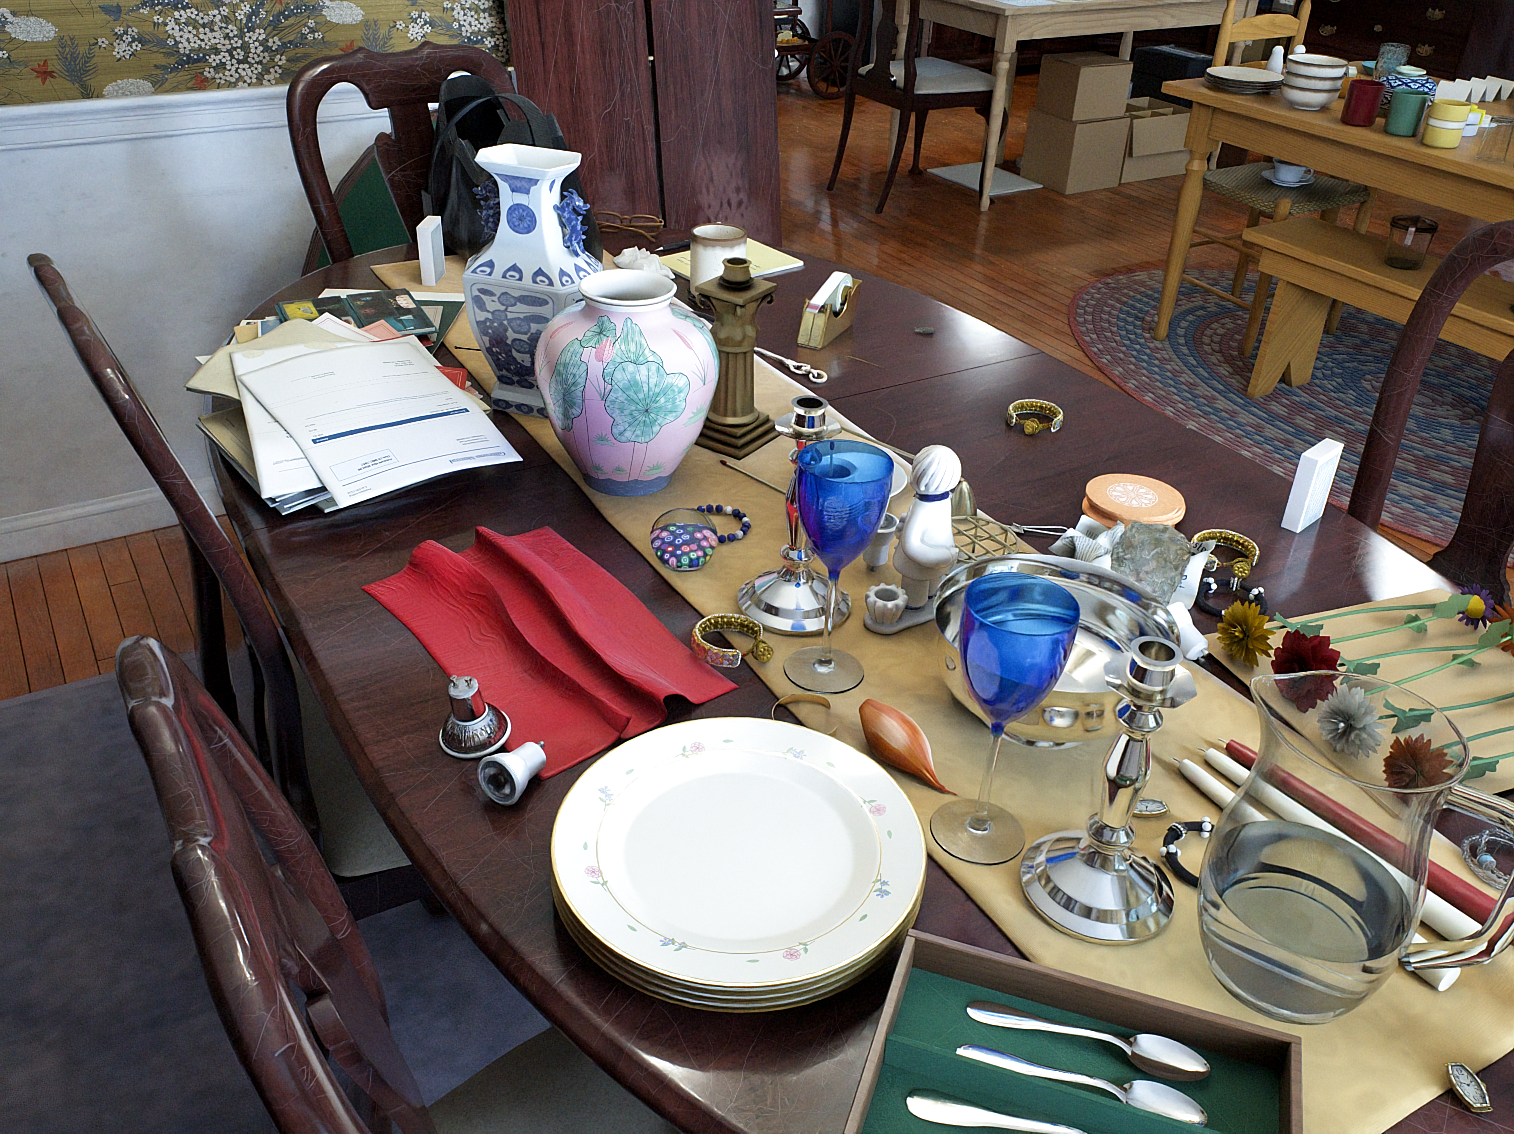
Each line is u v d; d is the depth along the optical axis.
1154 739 1.101
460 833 0.979
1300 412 3.512
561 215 1.482
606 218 2.840
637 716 1.103
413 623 1.212
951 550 1.206
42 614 2.514
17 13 2.253
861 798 0.973
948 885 0.951
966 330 1.897
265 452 1.358
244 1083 1.641
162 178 2.494
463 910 0.921
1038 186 5.350
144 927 1.850
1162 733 1.108
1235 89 3.477
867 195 5.173
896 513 1.419
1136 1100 0.789
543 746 1.037
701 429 1.420
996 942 0.906
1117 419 1.653
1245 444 3.331
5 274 2.434
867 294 2.012
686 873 0.914
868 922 0.866
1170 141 5.452
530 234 1.486
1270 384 3.589
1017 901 0.935
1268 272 3.441
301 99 2.015
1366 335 4.023
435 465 1.391
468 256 2.030
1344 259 3.251
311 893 0.869
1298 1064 0.781
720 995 0.817
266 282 2.688
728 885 0.905
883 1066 0.808
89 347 1.039
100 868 1.944
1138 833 1.002
